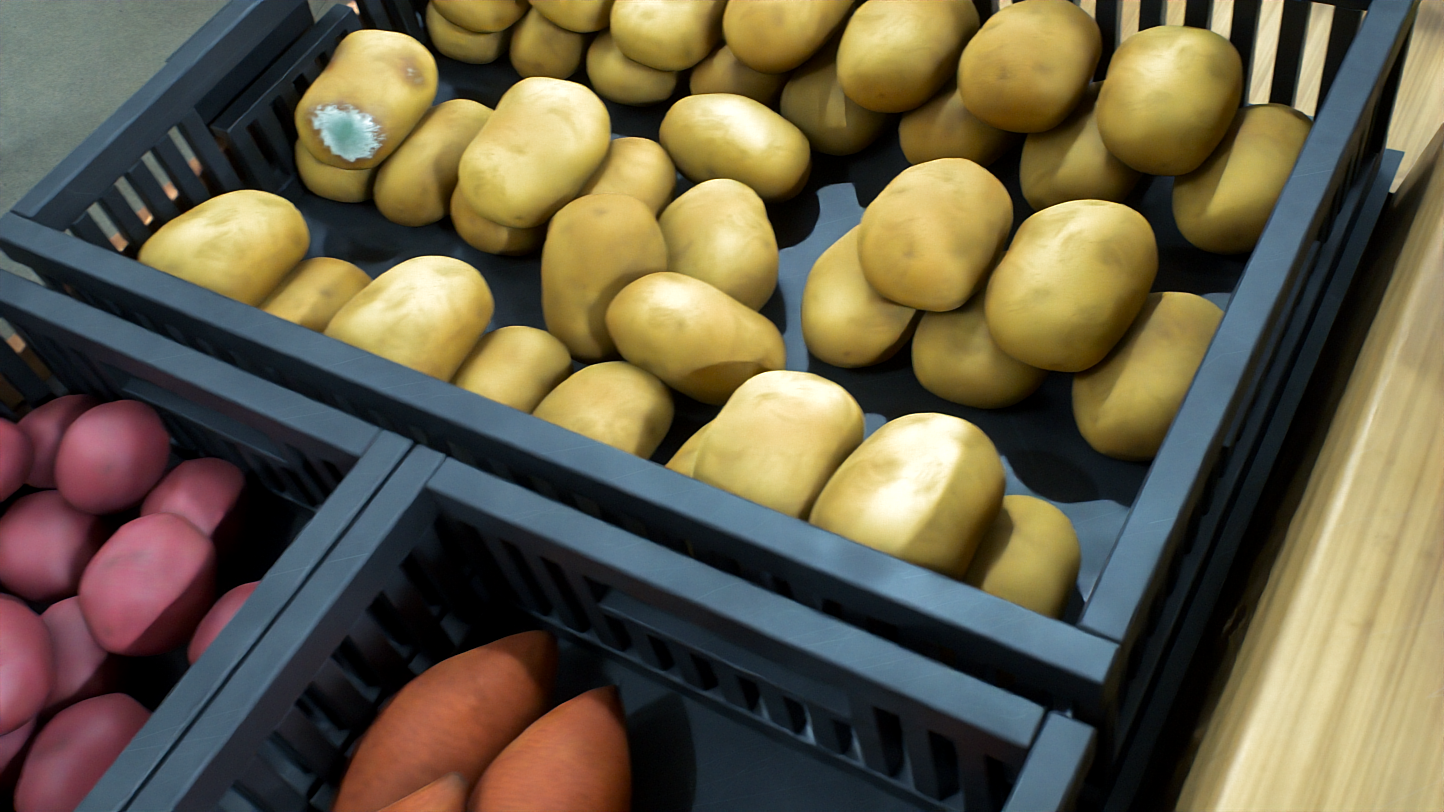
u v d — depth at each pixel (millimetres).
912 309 675
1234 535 622
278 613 550
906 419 571
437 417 583
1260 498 1012
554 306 713
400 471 580
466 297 680
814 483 571
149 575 624
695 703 611
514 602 642
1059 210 632
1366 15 621
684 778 591
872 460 555
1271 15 863
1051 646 466
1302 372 667
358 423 601
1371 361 437
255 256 732
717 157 755
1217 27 857
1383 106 688
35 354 751
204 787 516
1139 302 620
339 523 569
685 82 848
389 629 627
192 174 799
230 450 698
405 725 562
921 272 626
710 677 593
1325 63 686
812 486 570
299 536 569
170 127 775
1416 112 824
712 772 590
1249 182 667
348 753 611
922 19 727
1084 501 636
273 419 613
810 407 584
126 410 682
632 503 544
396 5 896
